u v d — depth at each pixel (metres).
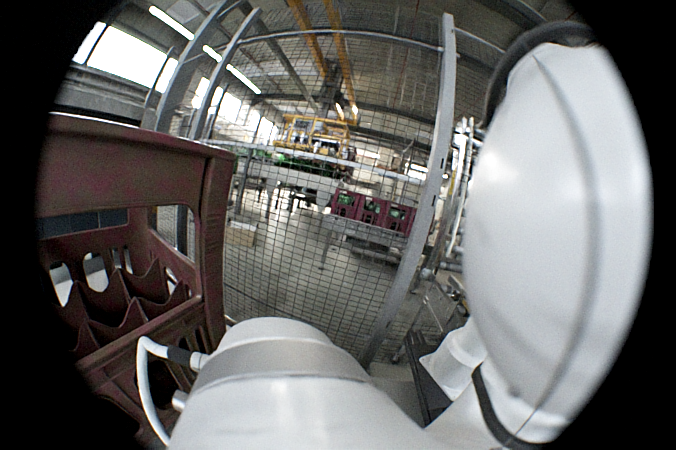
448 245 0.879
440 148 0.624
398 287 0.697
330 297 1.556
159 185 0.092
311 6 2.508
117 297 0.113
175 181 0.107
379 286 1.996
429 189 0.646
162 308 0.157
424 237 0.665
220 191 0.157
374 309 1.506
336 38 2.298
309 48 2.676
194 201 0.133
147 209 0.215
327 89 3.706
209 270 0.160
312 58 3.080
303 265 2.071
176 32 2.214
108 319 0.079
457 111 5.754
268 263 1.857
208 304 0.160
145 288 0.180
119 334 0.067
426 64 3.943
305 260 2.226
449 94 0.590
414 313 1.528
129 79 1.699
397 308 0.706
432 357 0.269
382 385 0.244
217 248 0.170
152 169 0.082
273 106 10.305
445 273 2.918
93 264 0.147
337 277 1.994
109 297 0.095
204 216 0.144
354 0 2.214
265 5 2.313
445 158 0.625
